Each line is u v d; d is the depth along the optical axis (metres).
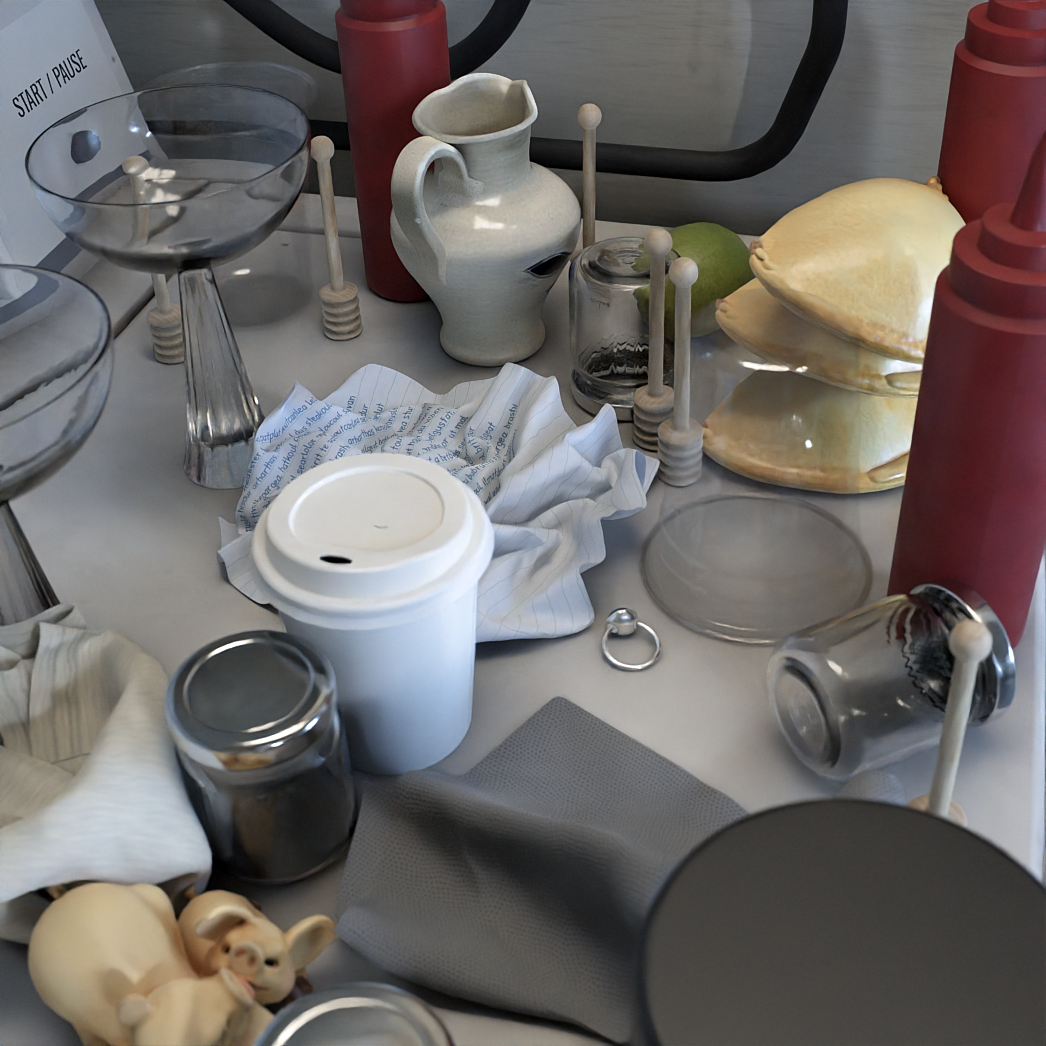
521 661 0.577
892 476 0.644
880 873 0.328
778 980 0.308
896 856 0.331
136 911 0.429
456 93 0.698
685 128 0.883
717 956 0.313
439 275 0.686
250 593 0.612
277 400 0.727
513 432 0.674
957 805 0.480
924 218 0.609
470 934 0.471
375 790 0.517
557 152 0.881
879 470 0.644
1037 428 0.492
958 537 0.525
